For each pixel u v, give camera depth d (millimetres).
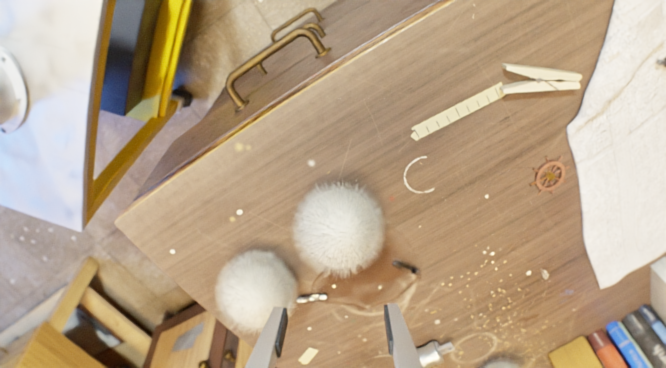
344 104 315
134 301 1398
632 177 363
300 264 390
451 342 470
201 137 398
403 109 319
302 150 332
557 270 424
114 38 654
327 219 304
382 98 314
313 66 352
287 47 687
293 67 402
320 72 327
